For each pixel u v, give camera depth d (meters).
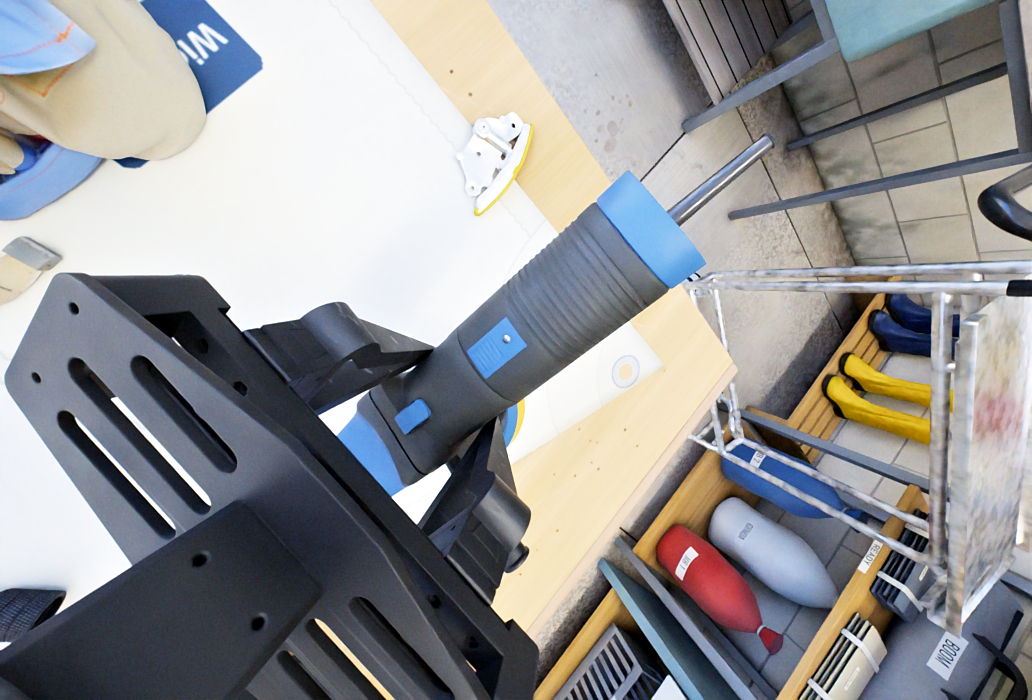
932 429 0.696
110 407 0.075
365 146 0.297
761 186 1.566
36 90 0.177
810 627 1.328
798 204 1.252
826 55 0.904
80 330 0.070
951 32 1.101
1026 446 0.742
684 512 1.528
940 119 1.266
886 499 1.427
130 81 0.198
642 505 1.590
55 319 0.071
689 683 1.060
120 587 0.052
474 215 0.340
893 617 1.081
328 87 0.281
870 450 1.574
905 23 0.753
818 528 1.512
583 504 0.447
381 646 0.072
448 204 0.330
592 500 0.452
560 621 1.510
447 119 0.318
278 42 0.266
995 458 0.685
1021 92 0.728
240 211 0.272
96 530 0.269
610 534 0.474
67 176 0.217
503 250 0.356
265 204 0.278
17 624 0.239
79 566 0.268
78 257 0.243
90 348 0.071
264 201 0.277
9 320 0.235
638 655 1.344
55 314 0.071
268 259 0.284
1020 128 0.766
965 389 0.556
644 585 1.677
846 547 1.411
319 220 0.293
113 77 0.191
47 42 0.165
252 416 0.067
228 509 0.068
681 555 1.387
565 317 0.132
